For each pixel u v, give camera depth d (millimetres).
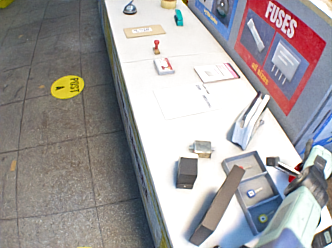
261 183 667
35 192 1546
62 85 2254
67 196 1557
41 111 2027
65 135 1881
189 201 628
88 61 2515
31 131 1880
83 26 3025
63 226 1419
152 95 874
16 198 1494
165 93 882
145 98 862
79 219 1463
